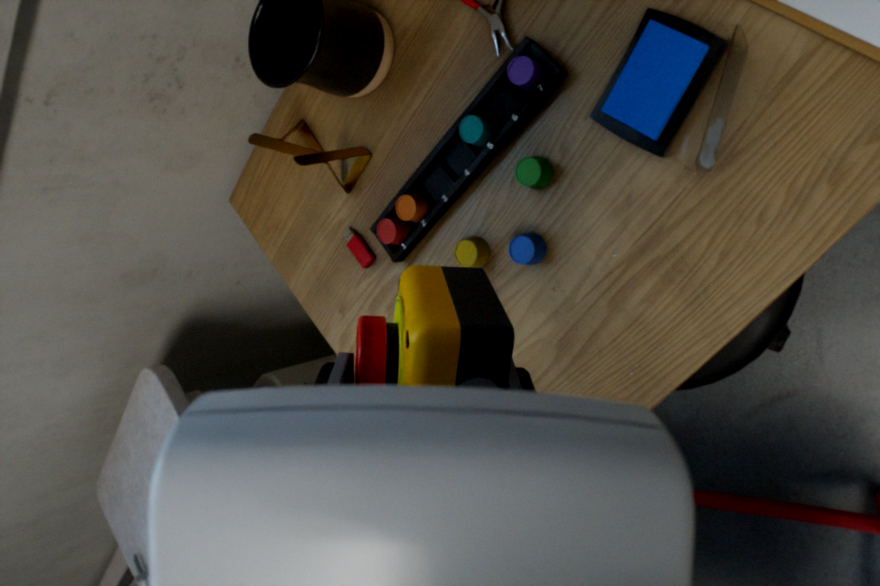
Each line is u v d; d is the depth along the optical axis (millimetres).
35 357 753
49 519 1127
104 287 750
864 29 336
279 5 540
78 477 1078
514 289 519
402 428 62
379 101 595
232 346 1102
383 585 57
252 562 58
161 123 621
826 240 366
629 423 66
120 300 791
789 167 376
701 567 1119
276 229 710
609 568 58
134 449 846
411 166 577
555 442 61
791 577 1013
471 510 58
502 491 58
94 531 1326
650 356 448
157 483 59
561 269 490
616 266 460
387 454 60
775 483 1025
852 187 353
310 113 659
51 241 633
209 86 628
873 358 915
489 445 61
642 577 58
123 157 619
